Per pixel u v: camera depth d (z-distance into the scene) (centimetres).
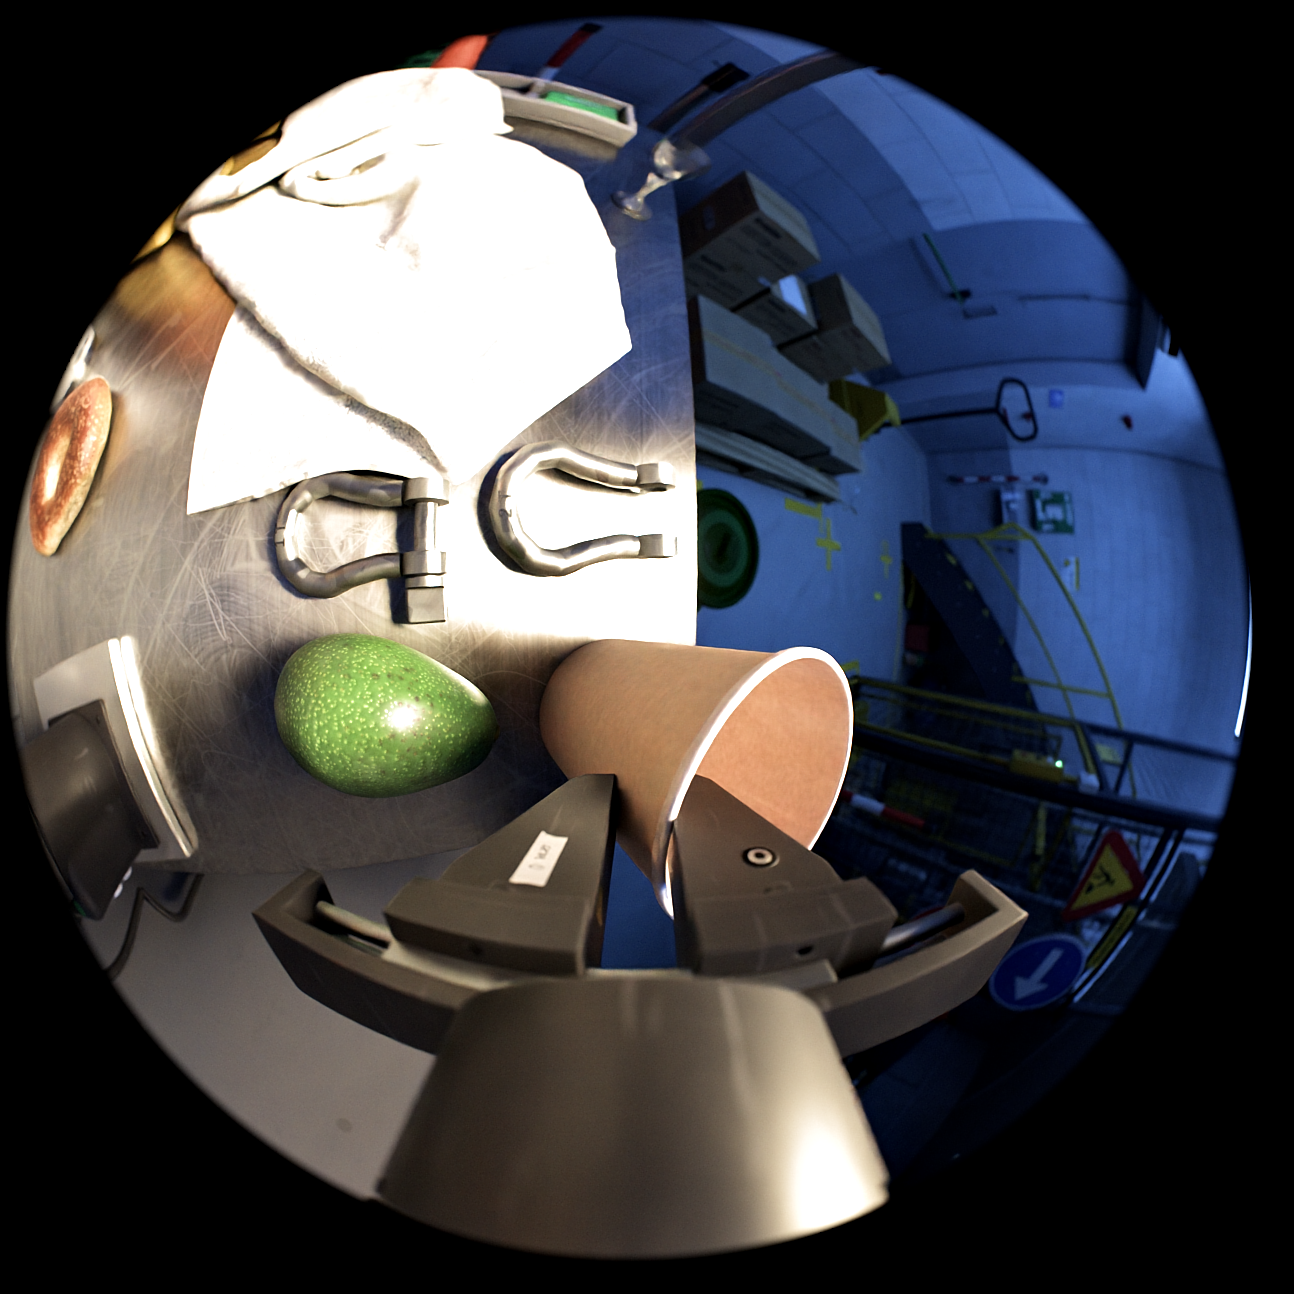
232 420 9.3
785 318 103.0
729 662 12.8
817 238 80.1
